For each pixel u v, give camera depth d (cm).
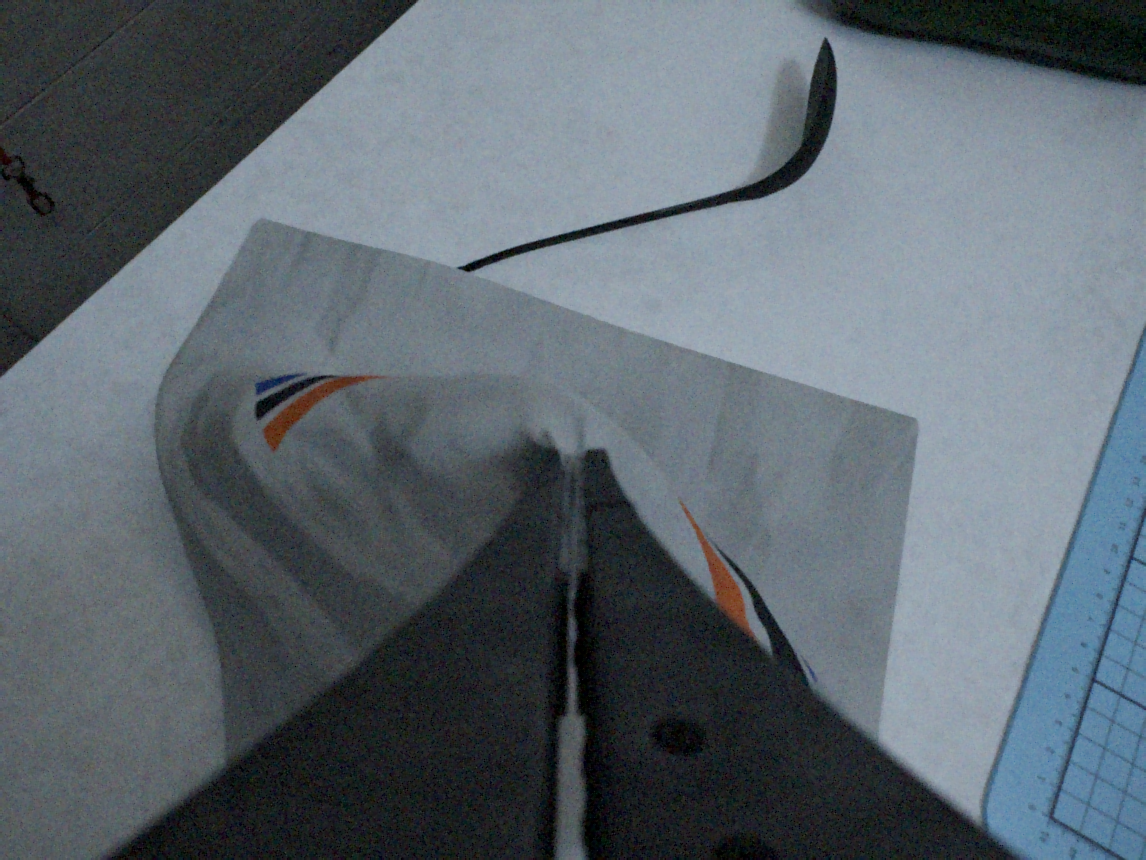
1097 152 37.4
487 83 35.6
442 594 9.0
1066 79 38.8
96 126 97.5
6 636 26.5
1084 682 28.9
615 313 32.4
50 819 24.9
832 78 33.3
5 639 26.4
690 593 9.0
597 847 6.2
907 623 29.3
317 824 6.0
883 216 35.2
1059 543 30.9
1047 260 35.2
